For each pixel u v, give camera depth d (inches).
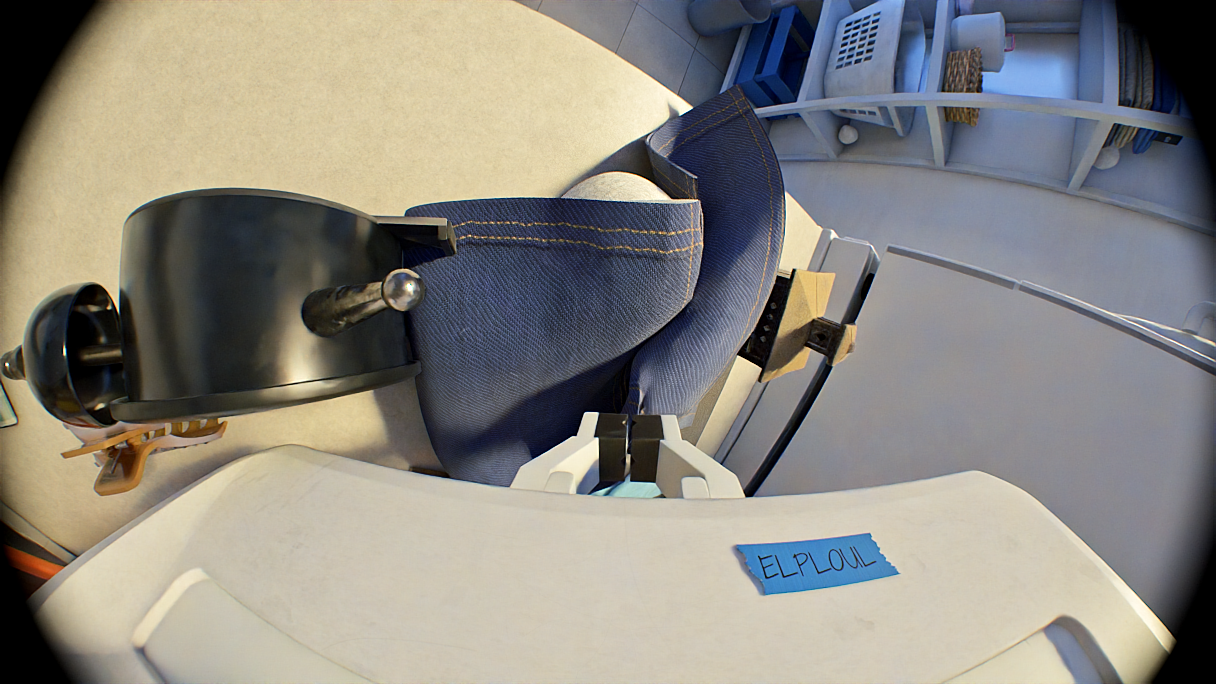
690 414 7.04
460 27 3.13
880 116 22.78
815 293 6.66
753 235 4.98
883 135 27.12
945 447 9.13
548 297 4.00
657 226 3.38
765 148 5.06
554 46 3.94
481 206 3.67
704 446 13.05
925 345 10.30
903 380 11.06
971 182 19.47
